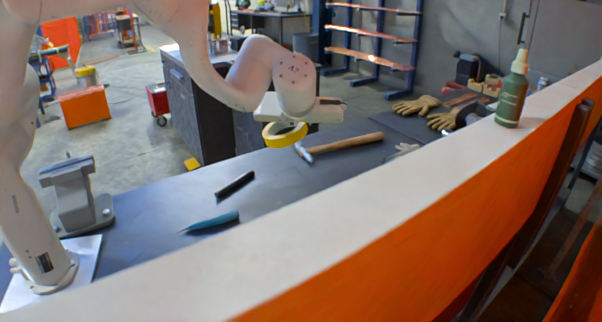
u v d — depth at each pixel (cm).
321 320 22.0
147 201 76.3
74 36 767.2
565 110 48.5
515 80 34.9
